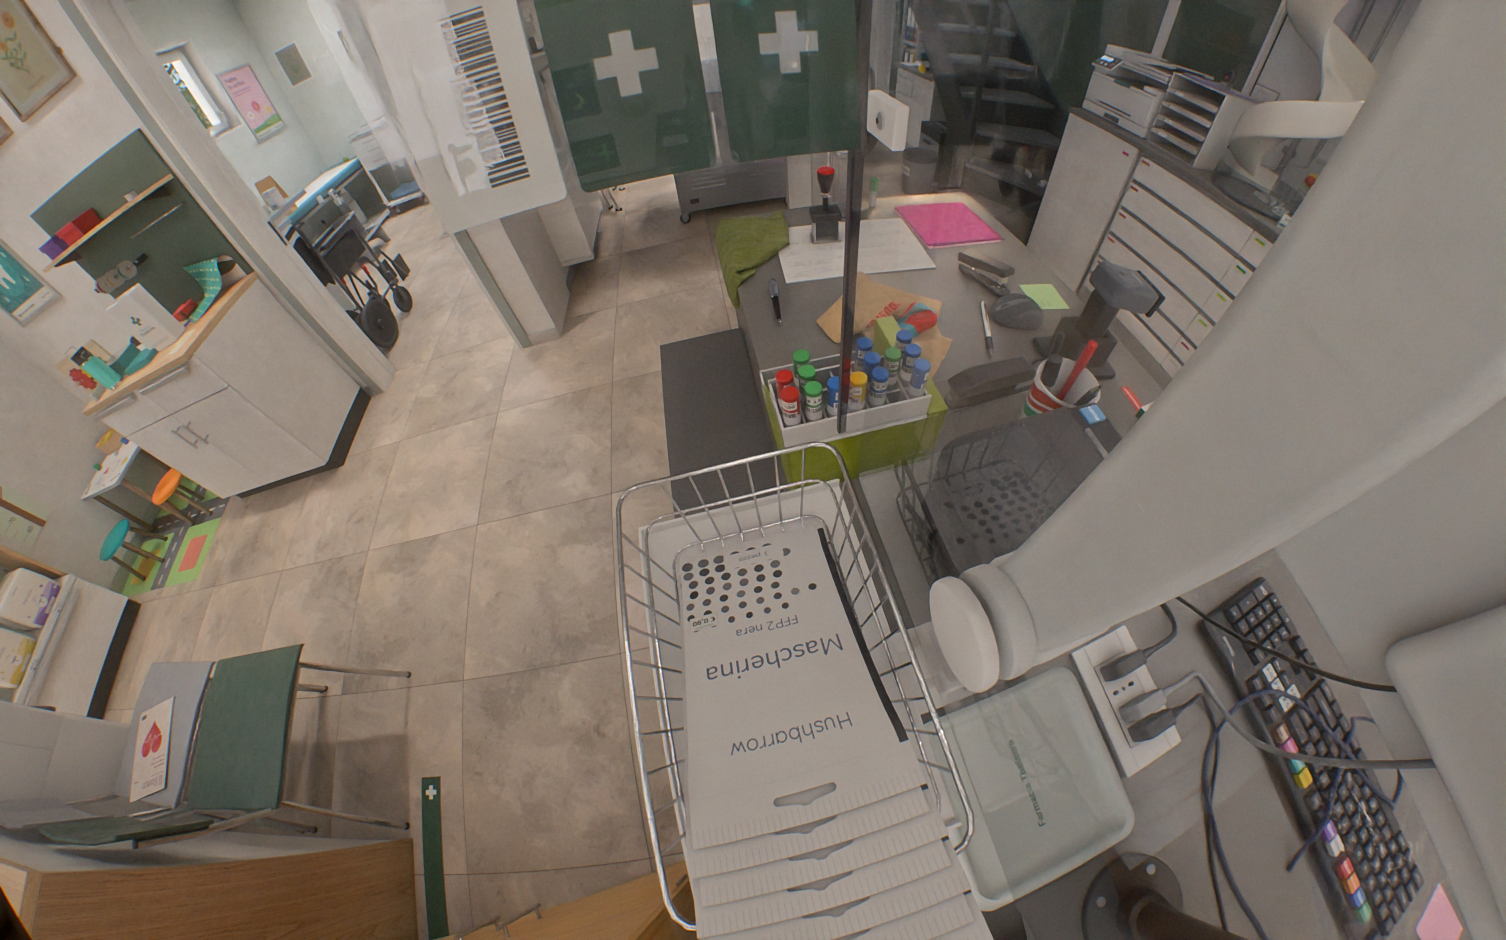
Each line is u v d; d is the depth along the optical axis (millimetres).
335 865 571
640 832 932
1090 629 129
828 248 841
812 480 321
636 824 943
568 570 1383
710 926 133
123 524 1047
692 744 206
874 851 157
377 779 906
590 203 2370
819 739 204
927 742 257
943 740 188
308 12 1998
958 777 177
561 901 797
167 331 874
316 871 520
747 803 178
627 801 978
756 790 183
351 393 1742
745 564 318
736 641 261
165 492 1182
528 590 1333
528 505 1528
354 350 1692
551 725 1085
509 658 1193
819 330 696
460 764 981
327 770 885
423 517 1480
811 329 697
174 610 1081
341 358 1660
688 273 2400
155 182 719
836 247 843
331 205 3151
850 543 292
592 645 1238
